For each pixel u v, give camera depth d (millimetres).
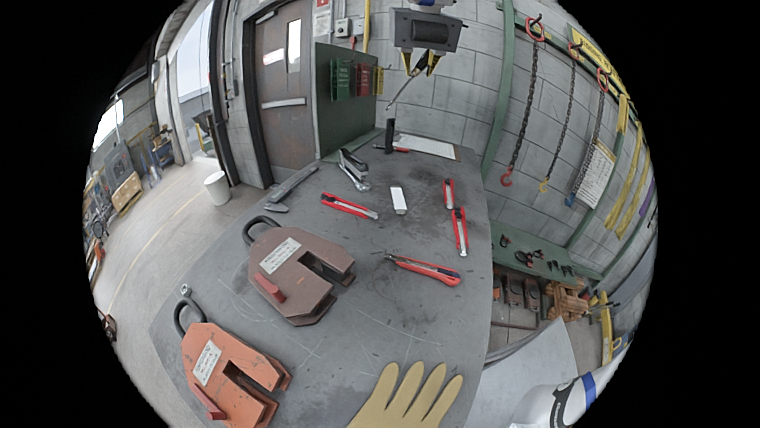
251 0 439
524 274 1217
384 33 649
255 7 522
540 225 942
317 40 768
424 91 822
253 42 918
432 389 157
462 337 217
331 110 559
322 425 119
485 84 646
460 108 801
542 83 451
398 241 360
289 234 298
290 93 1261
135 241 1110
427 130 966
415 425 117
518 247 873
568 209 750
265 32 846
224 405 80
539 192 832
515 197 945
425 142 817
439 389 160
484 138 841
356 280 294
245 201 1855
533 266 762
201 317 174
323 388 163
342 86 482
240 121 1478
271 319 229
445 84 748
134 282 697
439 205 451
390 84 865
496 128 728
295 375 171
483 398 186
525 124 582
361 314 251
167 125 2725
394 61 760
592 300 665
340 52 449
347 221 397
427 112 896
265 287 214
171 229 1421
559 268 724
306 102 1233
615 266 527
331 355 201
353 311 254
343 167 561
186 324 175
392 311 255
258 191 2006
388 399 150
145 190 2352
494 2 239
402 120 987
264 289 218
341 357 200
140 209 1704
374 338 223
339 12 589
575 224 756
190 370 94
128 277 675
